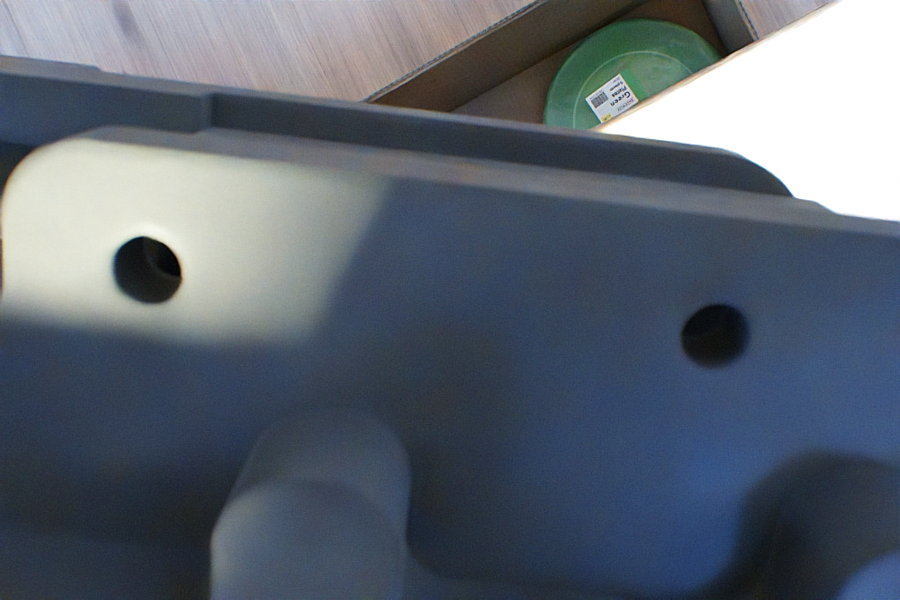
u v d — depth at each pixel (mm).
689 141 269
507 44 1047
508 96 1181
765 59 263
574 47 1161
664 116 270
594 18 1104
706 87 267
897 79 256
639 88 1116
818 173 262
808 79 261
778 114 263
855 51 258
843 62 259
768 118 264
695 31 1128
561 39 1123
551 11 1009
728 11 985
